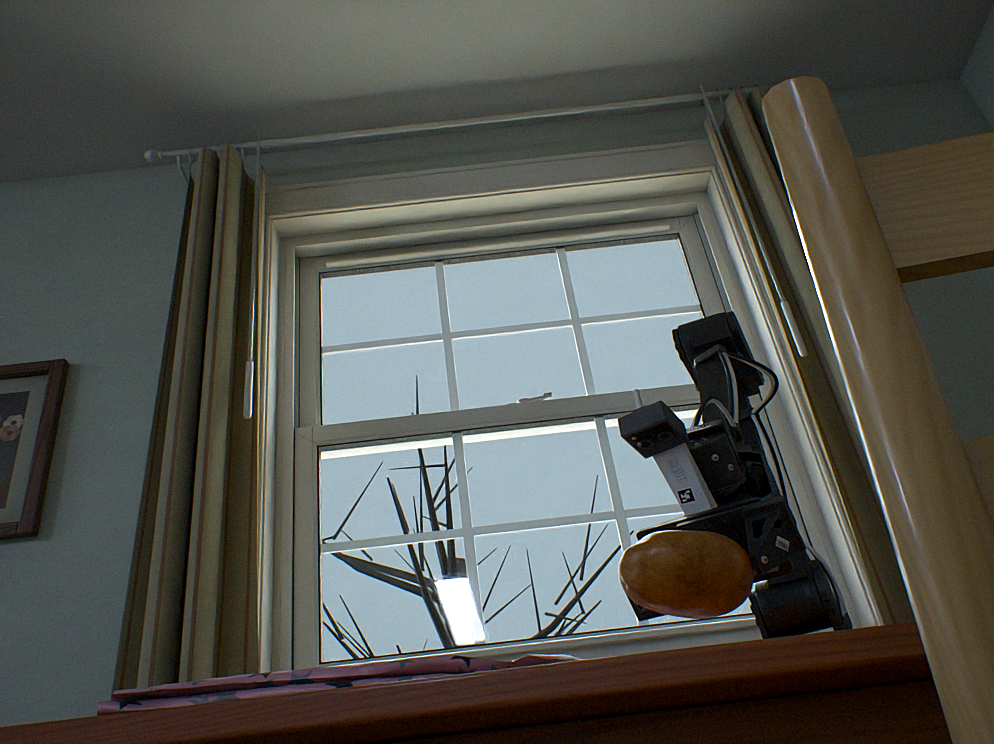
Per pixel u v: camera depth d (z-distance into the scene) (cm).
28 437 170.3
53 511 162.1
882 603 137.7
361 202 199.8
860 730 58.4
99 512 161.5
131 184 208.5
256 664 135.6
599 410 176.1
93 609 151.3
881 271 36.4
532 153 207.0
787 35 198.2
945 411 34.0
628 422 79.9
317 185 202.3
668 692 56.1
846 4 193.0
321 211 199.5
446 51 192.9
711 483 82.3
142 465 166.4
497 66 197.5
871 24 198.0
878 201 39.2
